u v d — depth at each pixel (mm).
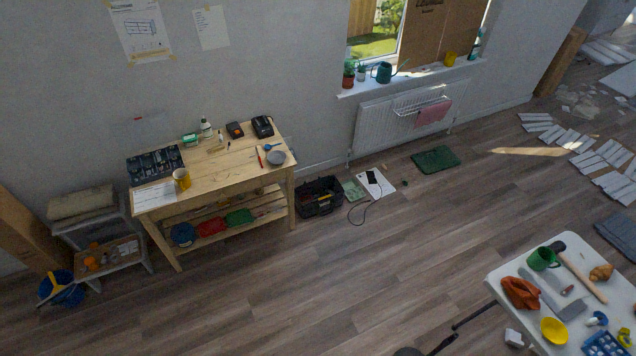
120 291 2072
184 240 2011
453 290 2123
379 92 2456
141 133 1845
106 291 2070
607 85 3829
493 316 2013
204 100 1872
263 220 2227
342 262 2244
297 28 1805
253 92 1977
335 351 1868
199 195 1691
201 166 1821
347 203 2584
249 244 2323
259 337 1910
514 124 3297
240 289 2102
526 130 3219
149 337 1894
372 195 2640
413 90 2524
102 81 1558
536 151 3034
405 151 2995
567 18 2819
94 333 1899
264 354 1850
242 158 1869
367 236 2386
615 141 3128
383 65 2389
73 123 1637
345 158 2836
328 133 2535
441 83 2593
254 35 1728
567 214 2550
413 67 2553
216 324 1954
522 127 3265
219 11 1566
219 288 2103
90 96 1582
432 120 2591
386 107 2469
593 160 2941
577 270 1405
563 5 2666
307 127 2389
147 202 1646
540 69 3228
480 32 2478
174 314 1986
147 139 1889
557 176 2824
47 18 1294
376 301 2067
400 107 2535
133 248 2004
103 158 1850
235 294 2079
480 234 2414
